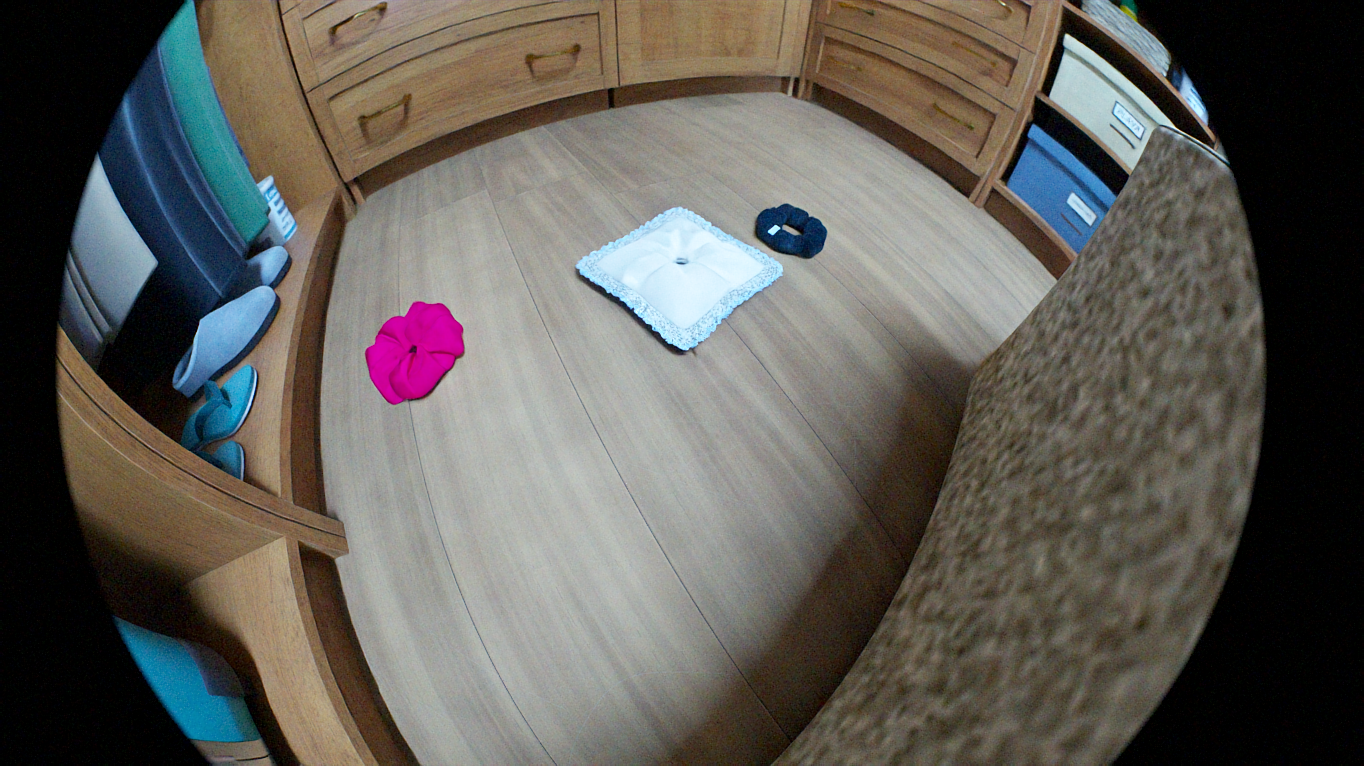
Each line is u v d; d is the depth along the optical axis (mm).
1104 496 76
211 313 244
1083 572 66
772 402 376
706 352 409
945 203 647
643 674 237
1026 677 57
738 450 349
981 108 494
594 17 566
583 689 227
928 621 158
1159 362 58
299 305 339
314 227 440
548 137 740
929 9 414
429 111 570
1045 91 352
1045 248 546
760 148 703
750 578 283
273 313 316
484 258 499
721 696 225
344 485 311
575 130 756
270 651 120
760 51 796
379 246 538
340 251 545
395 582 263
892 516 306
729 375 393
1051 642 59
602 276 449
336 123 450
